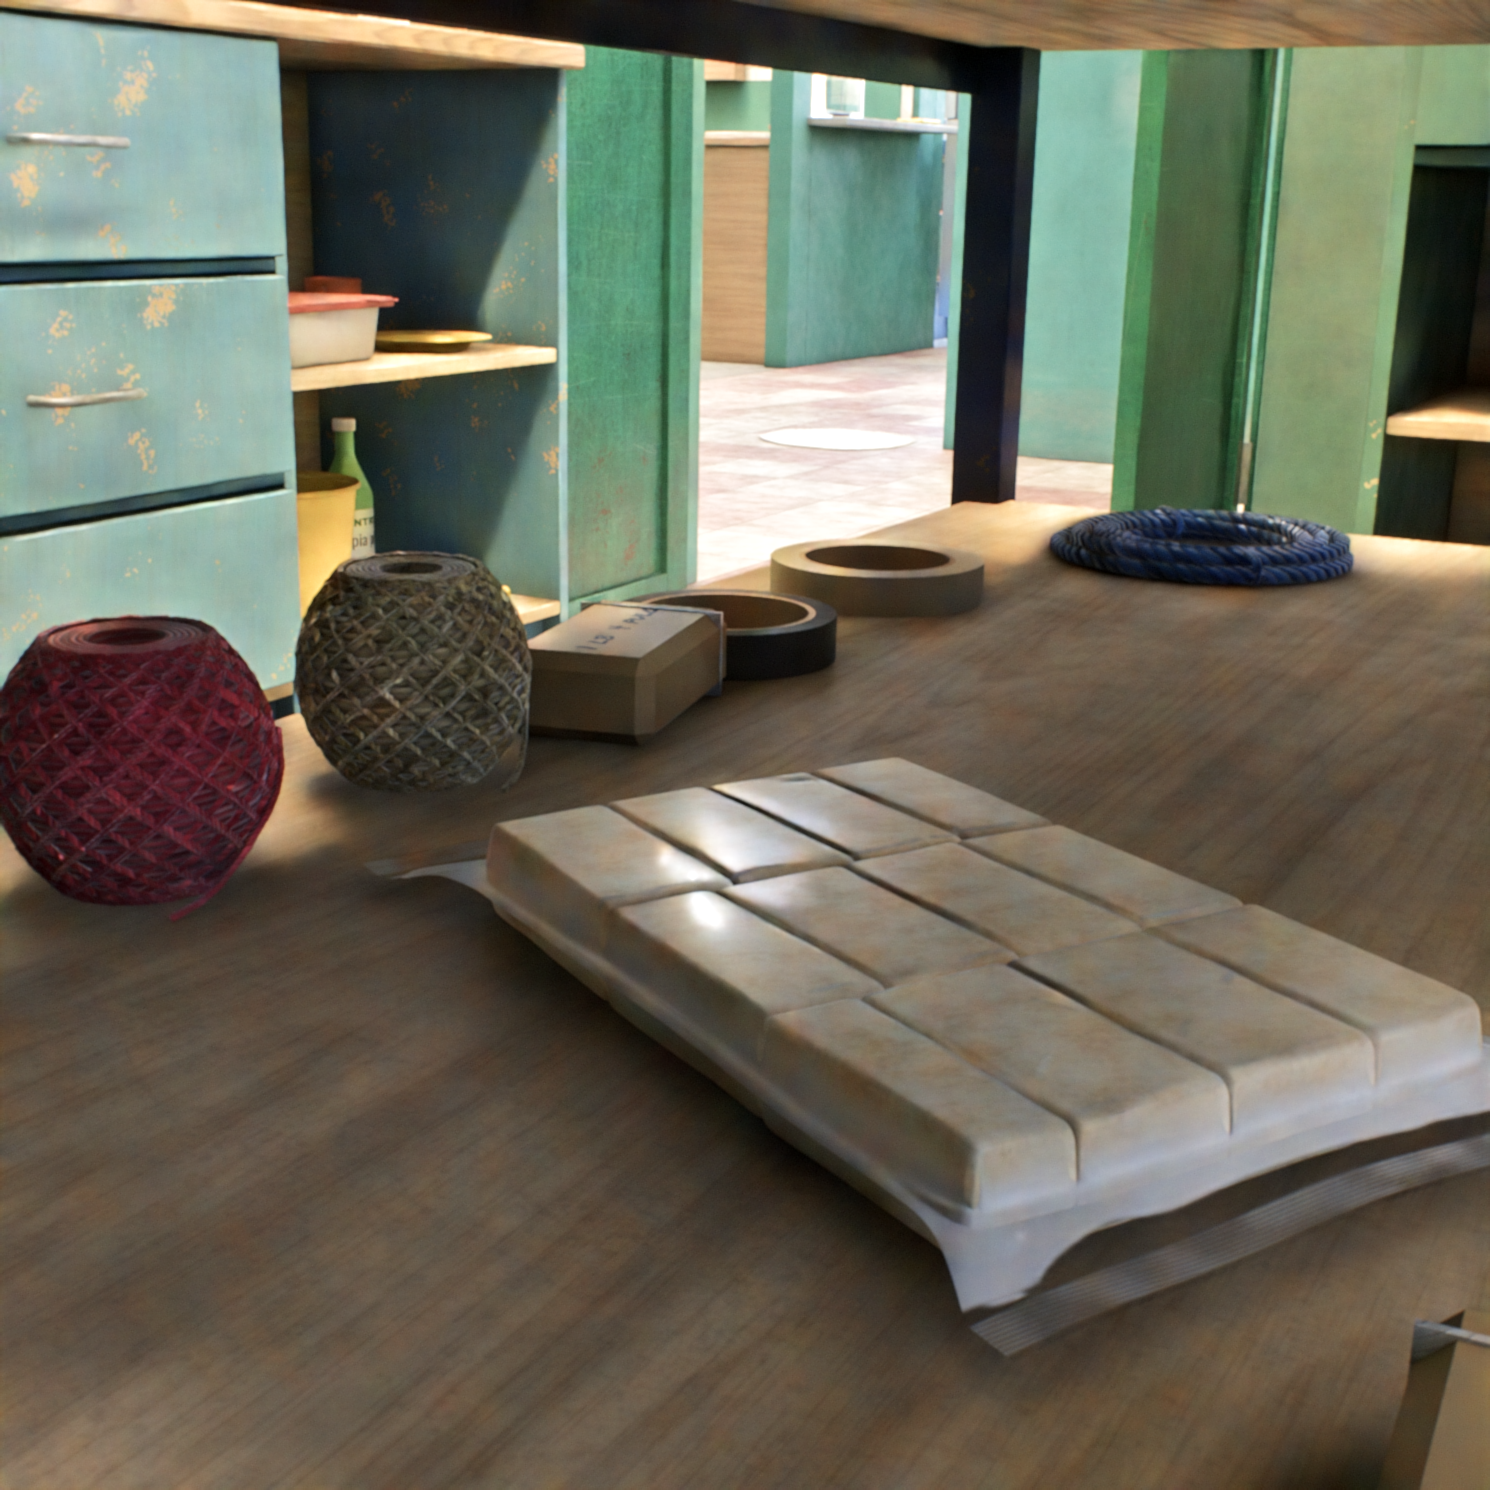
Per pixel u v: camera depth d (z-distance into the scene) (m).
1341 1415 0.339
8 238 1.888
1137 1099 0.394
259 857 0.606
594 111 2.969
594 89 2.960
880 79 1.135
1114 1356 0.355
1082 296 5.094
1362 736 0.769
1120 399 2.414
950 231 8.848
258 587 2.264
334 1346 0.353
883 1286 0.376
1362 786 0.703
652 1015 0.476
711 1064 0.456
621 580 3.235
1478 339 2.678
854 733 0.758
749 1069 0.433
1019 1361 0.353
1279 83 4.738
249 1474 0.317
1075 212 5.053
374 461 2.957
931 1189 0.385
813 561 1.033
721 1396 0.341
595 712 0.727
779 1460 0.324
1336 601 1.027
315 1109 0.442
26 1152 0.420
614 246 3.070
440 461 2.896
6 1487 0.313
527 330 2.769
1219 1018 0.432
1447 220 2.416
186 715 0.547
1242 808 0.675
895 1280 0.378
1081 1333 0.362
